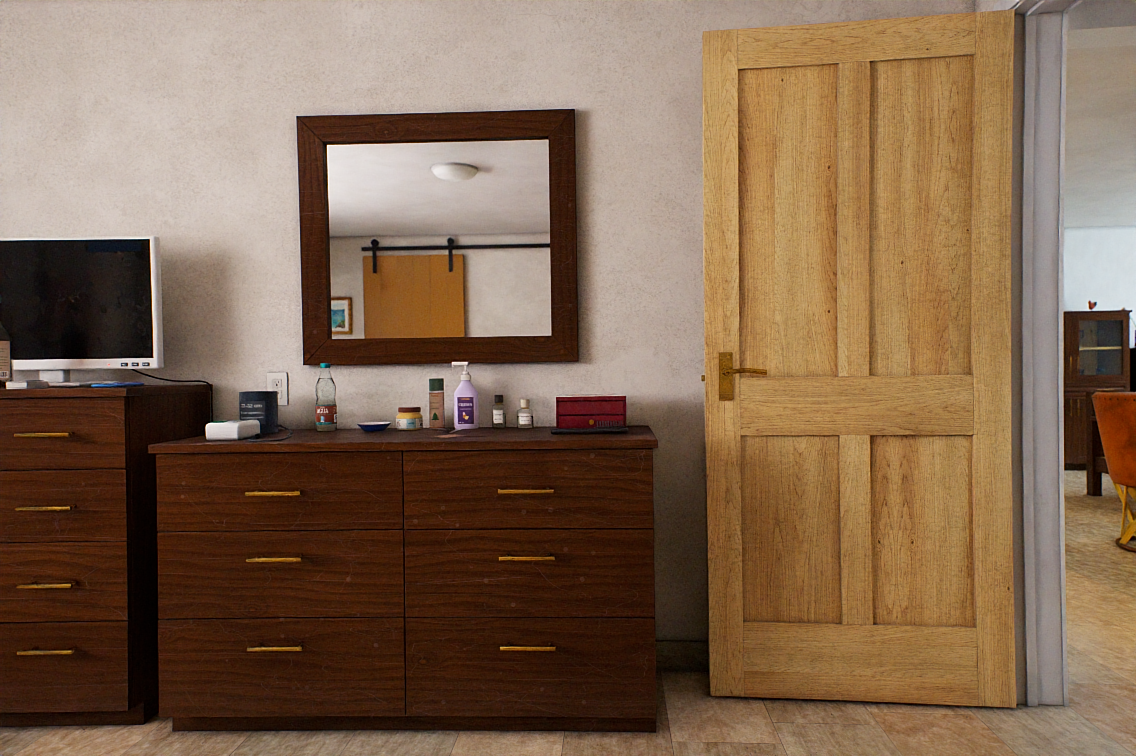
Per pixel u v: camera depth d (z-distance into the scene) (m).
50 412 2.148
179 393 2.397
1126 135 4.411
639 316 2.510
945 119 2.229
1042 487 2.258
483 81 2.523
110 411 2.139
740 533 2.290
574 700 2.043
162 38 2.577
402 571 2.061
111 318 2.410
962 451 2.242
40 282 2.420
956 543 2.249
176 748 2.075
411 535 2.058
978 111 2.207
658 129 2.495
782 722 2.153
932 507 2.253
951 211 2.232
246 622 2.087
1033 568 2.252
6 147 2.612
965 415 2.226
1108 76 3.492
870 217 2.252
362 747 2.047
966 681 2.241
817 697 2.279
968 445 2.240
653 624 2.028
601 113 2.504
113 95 2.590
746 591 2.305
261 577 2.082
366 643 2.070
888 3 2.450
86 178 2.600
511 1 2.513
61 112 2.600
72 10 2.591
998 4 2.267
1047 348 2.250
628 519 2.026
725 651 2.301
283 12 2.554
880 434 2.248
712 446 2.292
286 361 2.576
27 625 2.162
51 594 2.157
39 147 2.606
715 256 2.281
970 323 2.233
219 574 2.088
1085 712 2.224
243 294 2.580
